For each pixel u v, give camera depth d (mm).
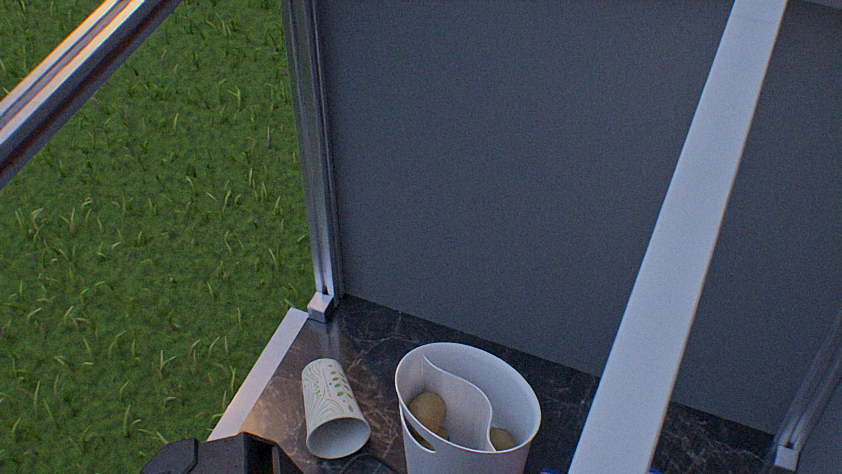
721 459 1271
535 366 1364
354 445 1276
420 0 1022
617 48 970
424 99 1117
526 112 1072
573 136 1070
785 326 1148
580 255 1197
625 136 1043
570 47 990
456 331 1402
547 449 1281
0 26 3257
